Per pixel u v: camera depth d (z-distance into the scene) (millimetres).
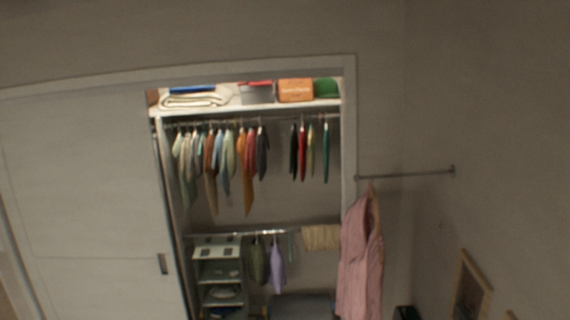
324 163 2452
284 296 3080
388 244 2270
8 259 2251
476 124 1239
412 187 1964
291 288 3248
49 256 2269
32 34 1814
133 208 2172
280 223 3046
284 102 2433
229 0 1817
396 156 2096
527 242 954
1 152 2029
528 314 927
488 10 1072
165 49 1880
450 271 1499
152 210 2170
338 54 1917
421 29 1661
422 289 1843
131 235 2228
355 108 1994
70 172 2091
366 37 1893
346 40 1896
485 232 1204
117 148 2056
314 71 1949
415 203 1927
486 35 1108
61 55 1861
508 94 1023
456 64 1350
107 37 1846
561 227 803
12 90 1891
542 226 884
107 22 1822
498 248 1117
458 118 1377
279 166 2897
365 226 1710
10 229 2215
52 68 1879
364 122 2031
